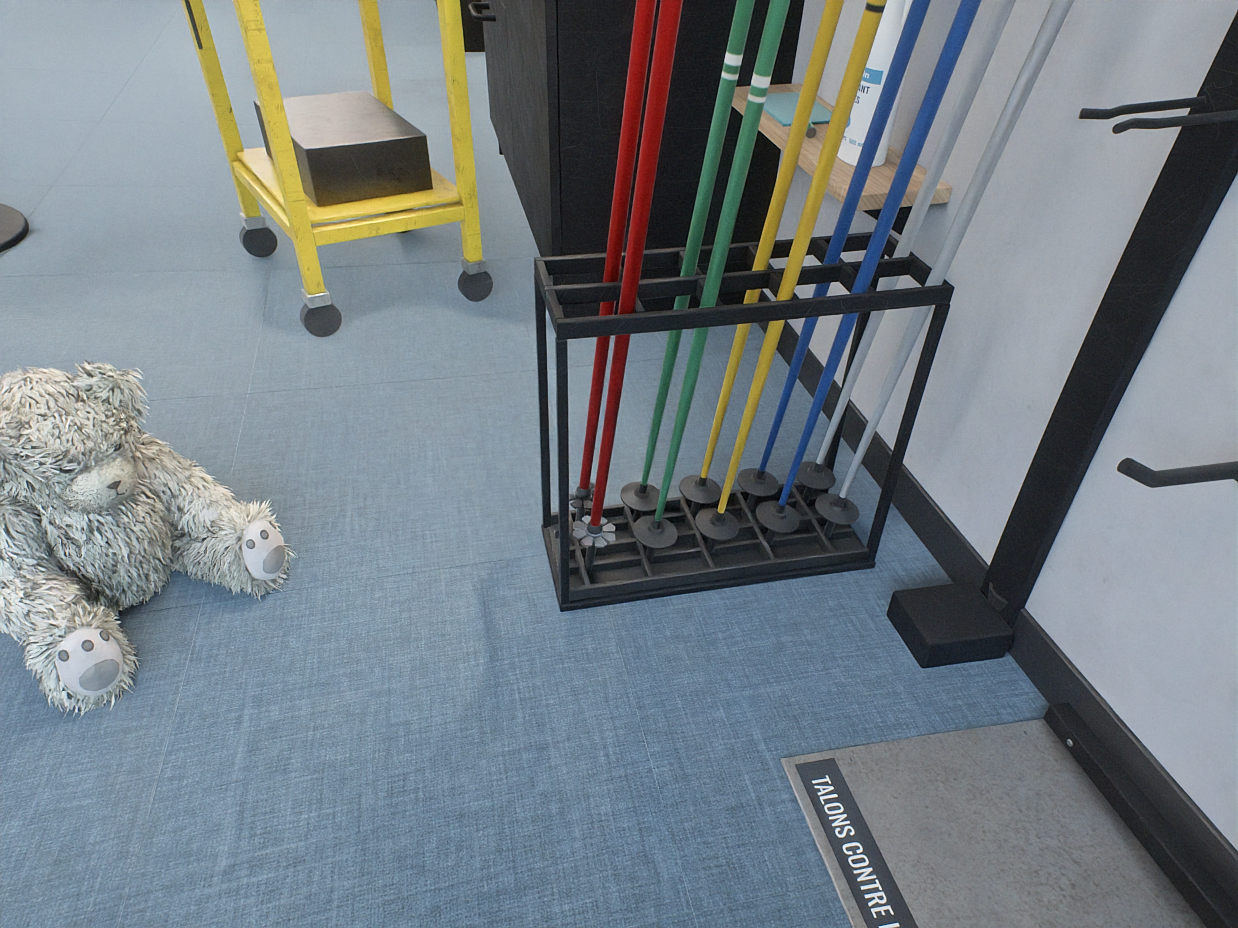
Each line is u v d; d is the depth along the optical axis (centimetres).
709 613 112.6
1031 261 98.7
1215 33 76.9
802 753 96.7
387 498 129.4
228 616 110.4
